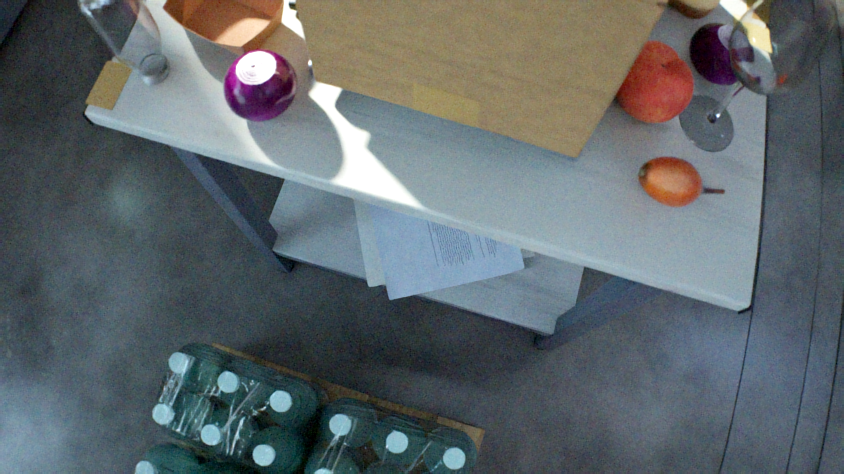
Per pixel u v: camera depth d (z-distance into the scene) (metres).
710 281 0.563
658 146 0.607
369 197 0.590
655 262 0.568
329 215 1.252
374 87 0.551
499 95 0.497
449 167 0.594
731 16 0.668
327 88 0.619
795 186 1.534
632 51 0.386
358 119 0.609
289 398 0.897
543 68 0.441
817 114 1.614
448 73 0.490
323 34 0.490
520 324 1.192
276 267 1.392
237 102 0.563
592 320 0.968
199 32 0.641
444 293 1.207
